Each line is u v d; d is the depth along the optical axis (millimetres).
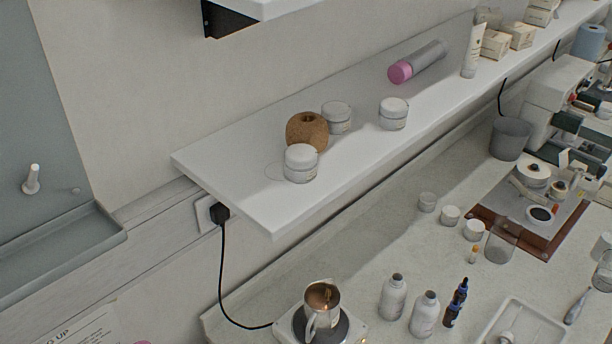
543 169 1505
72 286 771
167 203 843
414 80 1081
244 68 891
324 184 788
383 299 1147
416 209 1505
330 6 987
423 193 1498
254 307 1210
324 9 978
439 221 1463
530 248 1364
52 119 644
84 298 801
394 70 1043
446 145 1744
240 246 1146
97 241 703
